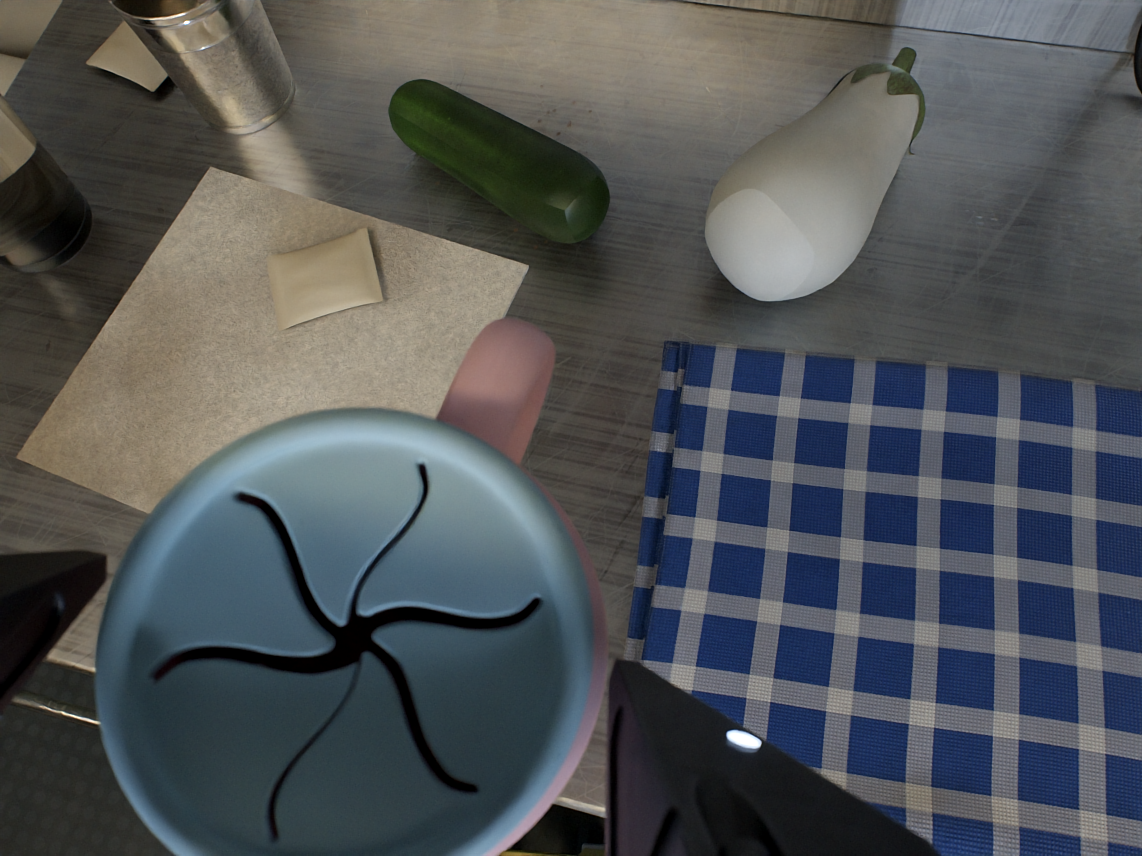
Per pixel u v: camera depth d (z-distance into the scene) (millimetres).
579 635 120
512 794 114
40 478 436
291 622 121
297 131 509
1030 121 470
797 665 368
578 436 422
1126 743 346
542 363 154
